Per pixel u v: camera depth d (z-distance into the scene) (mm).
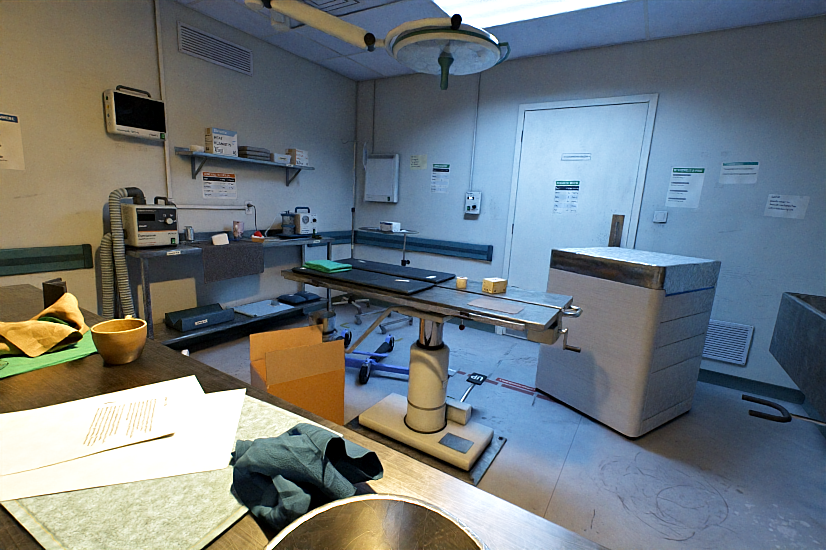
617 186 3157
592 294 2306
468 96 3711
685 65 2827
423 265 4231
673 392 2329
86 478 457
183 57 2822
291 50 3549
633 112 3032
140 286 2801
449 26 1595
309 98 3837
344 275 2008
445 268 4093
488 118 3638
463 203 3886
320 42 3324
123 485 451
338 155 4287
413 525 365
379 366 2784
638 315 2087
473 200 3775
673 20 2615
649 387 2140
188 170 2965
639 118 3017
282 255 3836
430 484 486
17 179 2191
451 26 1569
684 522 1627
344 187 4441
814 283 2623
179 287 3036
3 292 1198
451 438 1985
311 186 4023
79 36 2325
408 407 2075
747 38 2635
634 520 1623
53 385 671
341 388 2120
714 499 1769
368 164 4341
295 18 1771
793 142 2585
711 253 2894
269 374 1871
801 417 1458
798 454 2147
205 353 3032
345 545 358
